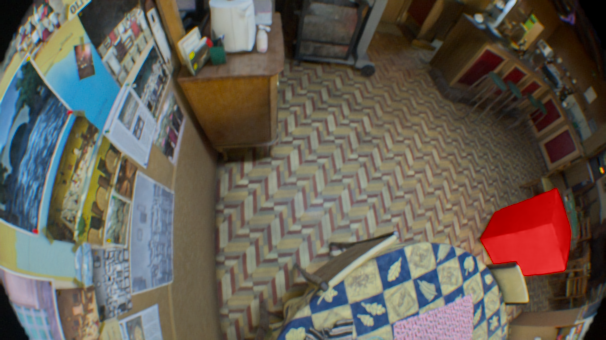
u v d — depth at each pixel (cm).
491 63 188.2
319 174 169.8
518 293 64.0
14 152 10.2
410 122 211.6
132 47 44.2
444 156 201.0
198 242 104.7
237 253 136.3
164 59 66.6
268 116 115.8
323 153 178.3
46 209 18.6
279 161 169.2
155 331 45.8
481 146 222.2
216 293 120.6
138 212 53.1
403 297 70.8
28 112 12.9
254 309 122.5
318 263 141.8
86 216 30.3
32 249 12.8
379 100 216.9
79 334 16.6
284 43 236.1
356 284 71.2
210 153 141.8
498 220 161.3
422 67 267.8
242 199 152.3
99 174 36.3
